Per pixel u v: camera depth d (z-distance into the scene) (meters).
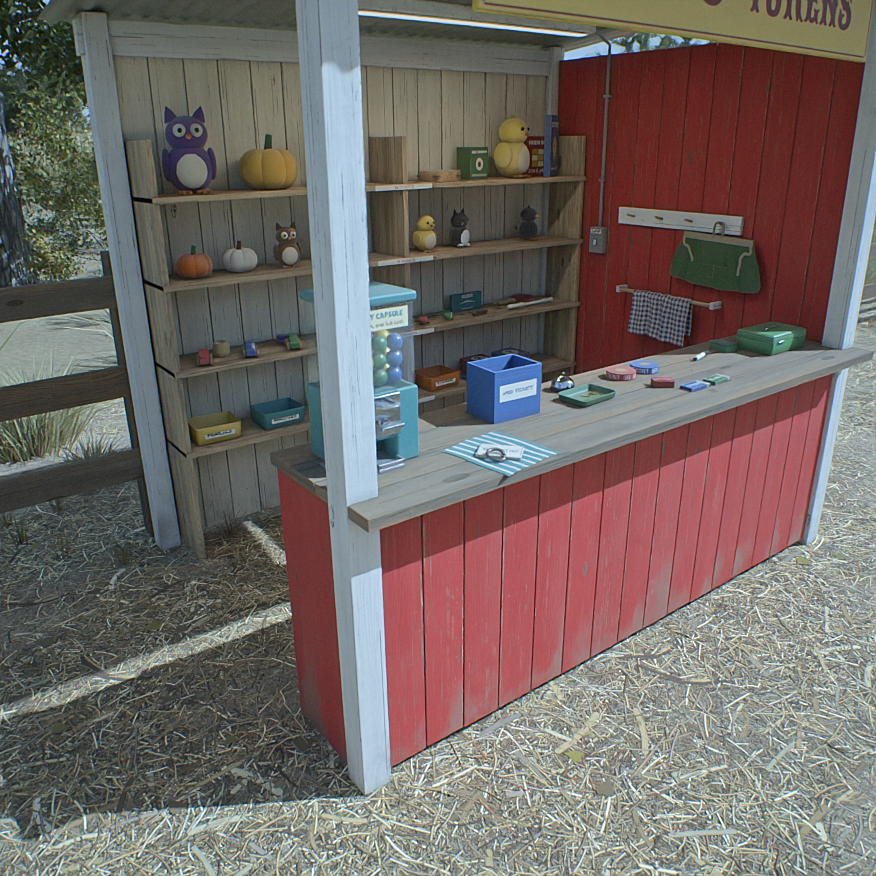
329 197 1.531
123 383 3.219
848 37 2.394
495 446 2.086
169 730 2.350
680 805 2.058
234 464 3.544
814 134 2.989
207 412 3.390
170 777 2.171
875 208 2.895
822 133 2.963
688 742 2.279
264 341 3.439
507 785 2.137
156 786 2.139
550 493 2.238
